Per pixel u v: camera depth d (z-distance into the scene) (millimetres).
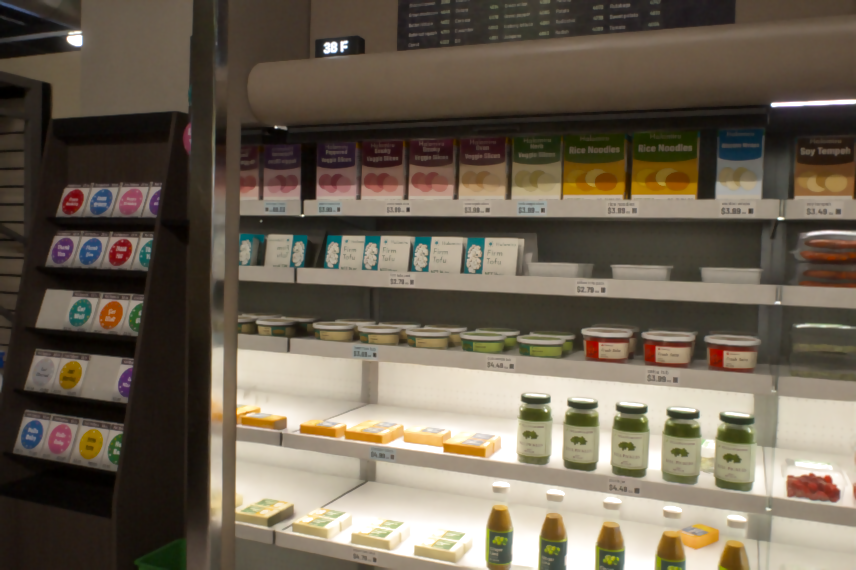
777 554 1984
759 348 2066
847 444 1994
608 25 1780
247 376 1899
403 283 1959
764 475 1793
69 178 3183
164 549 2682
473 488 2399
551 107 1627
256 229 1909
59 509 2765
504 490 1834
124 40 3092
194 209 1770
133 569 2747
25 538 2838
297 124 1919
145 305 2760
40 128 3192
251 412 1921
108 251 2991
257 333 1931
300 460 2146
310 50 2097
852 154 1610
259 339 1940
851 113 1753
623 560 1734
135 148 3042
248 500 1924
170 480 2911
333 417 2310
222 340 1802
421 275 1940
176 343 2912
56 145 3128
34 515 2816
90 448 2859
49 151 3098
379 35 2016
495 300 2352
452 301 2406
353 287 2394
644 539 2072
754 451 1648
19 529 2849
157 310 2810
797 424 2038
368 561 1930
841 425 1998
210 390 1772
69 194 3143
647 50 1492
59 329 2954
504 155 1905
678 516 1681
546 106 1624
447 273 1914
